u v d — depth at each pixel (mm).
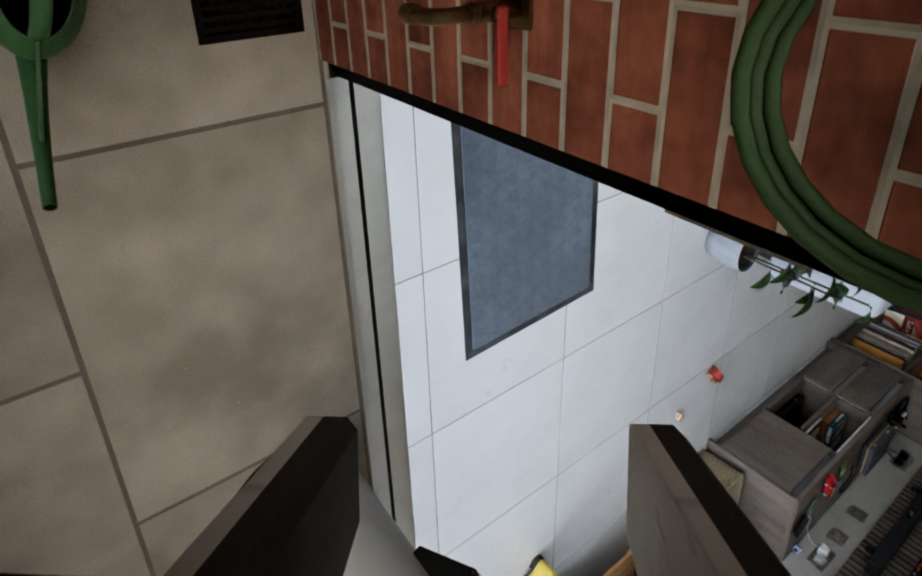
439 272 1802
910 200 503
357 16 1185
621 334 2534
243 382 1518
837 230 452
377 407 1816
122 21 1125
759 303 3299
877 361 4016
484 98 929
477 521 2327
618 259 2347
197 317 1392
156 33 1164
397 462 1945
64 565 1387
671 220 2491
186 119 1245
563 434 2505
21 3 1027
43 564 1357
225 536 69
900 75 486
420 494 2071
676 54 644
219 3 1214
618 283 2400
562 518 2723
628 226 2318
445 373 1956
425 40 1017
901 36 479
